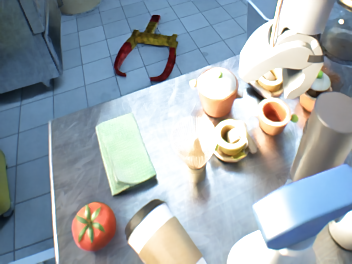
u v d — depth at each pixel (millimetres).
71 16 2377
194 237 346
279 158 434
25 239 1018
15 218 1085
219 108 477
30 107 1590
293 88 418
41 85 1734
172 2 2501
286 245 170
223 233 349
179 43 2036
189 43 2032
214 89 464
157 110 522
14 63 1476
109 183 410
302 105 507
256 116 474
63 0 2298
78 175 420
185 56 1921
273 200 164
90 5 2412
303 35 375
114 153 432
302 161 302
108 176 407
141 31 2170
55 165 433
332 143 255
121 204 384
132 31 2174
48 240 1021
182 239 306
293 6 362
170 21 2265
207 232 351
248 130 479
